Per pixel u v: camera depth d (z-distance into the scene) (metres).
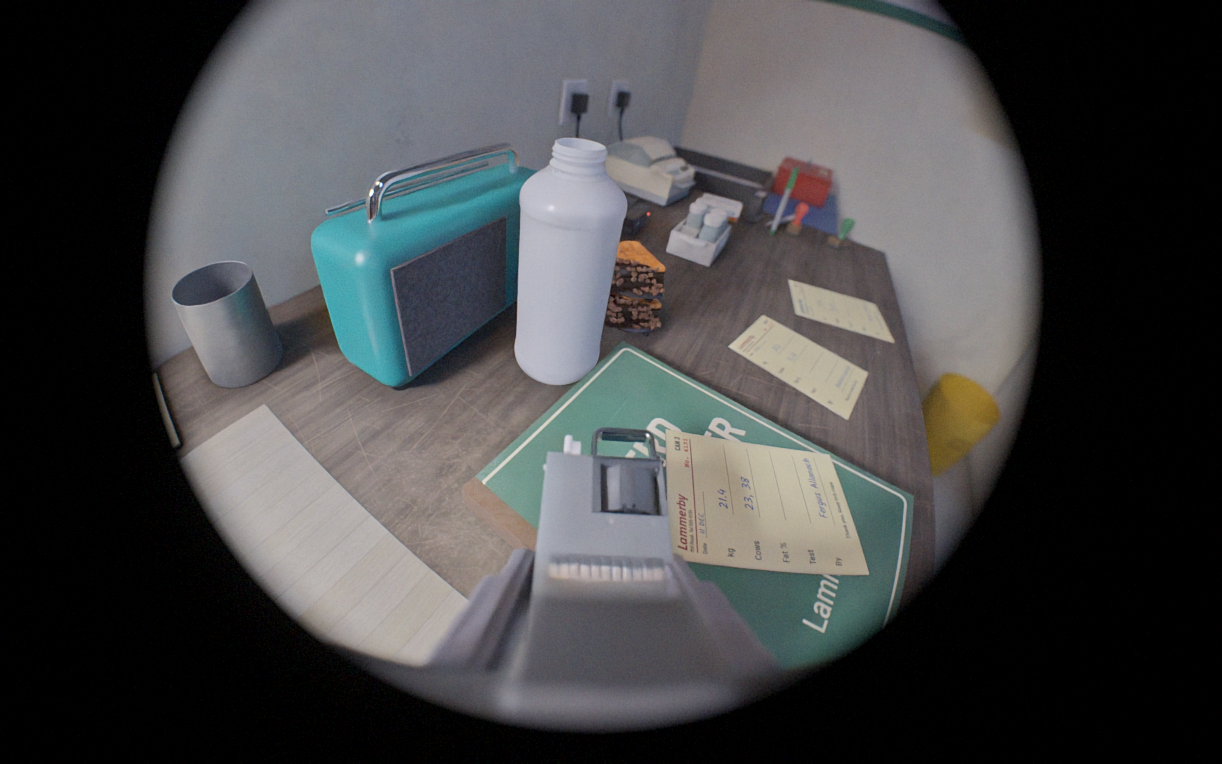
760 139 1.359
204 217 0.322
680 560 0.172
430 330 0.329
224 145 0.315
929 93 1.036
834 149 1.251
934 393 1.166
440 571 0.230
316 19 0.340
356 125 0.429
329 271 0.277
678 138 1.473
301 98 0.363
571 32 0.695
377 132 0.456
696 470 0.294
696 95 1.404
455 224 0.319
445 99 0.523
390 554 0.232
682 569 0.160
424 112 0.503
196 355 0.333
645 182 0.842
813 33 1.134
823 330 0.522
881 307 0.601
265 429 0.287
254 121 0.332
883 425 0.384
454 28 0.486
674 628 0.057
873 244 1.308
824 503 0.279
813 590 0.224
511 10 0.554
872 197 1.249
